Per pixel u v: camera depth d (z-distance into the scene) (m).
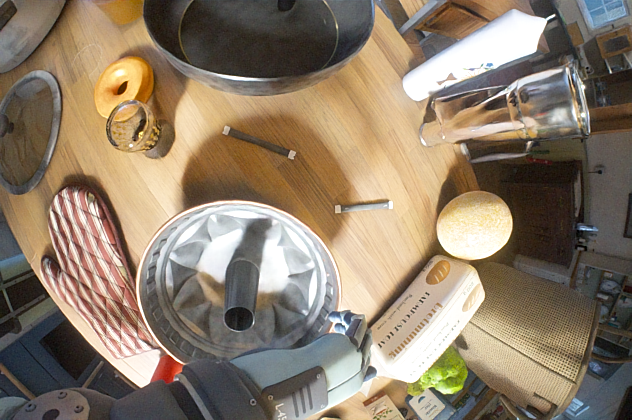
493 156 0.261
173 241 0.218
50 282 0.181
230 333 0.268
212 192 0.278
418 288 0.347
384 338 0.313
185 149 0.262
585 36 1.089
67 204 0.193
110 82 0.193
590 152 0.915
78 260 0.199
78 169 0.213
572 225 1.133
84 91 0.200
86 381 0.536
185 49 0.239
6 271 0.203
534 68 2.107
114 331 0.221
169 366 0.246
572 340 0.143
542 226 1.499
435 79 0.276
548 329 0.190
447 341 0.283
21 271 0.253
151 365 0.262
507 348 0.244
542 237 1.531
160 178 0.256
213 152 0.274
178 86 0.249
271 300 0.310
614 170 0.732
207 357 0.220
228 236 0.285
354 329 0.139
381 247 0.357
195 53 0.244
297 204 0.311
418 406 0.389
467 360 0.422
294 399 0.085
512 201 1.758
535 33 0.113
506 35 0.139
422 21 0.433
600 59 1.069
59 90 0.178
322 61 0.296
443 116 0.284
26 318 0.227
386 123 0.341
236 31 0.256
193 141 0.264
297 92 0.297
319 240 0.220
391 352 0.281
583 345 0.123
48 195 0.195
